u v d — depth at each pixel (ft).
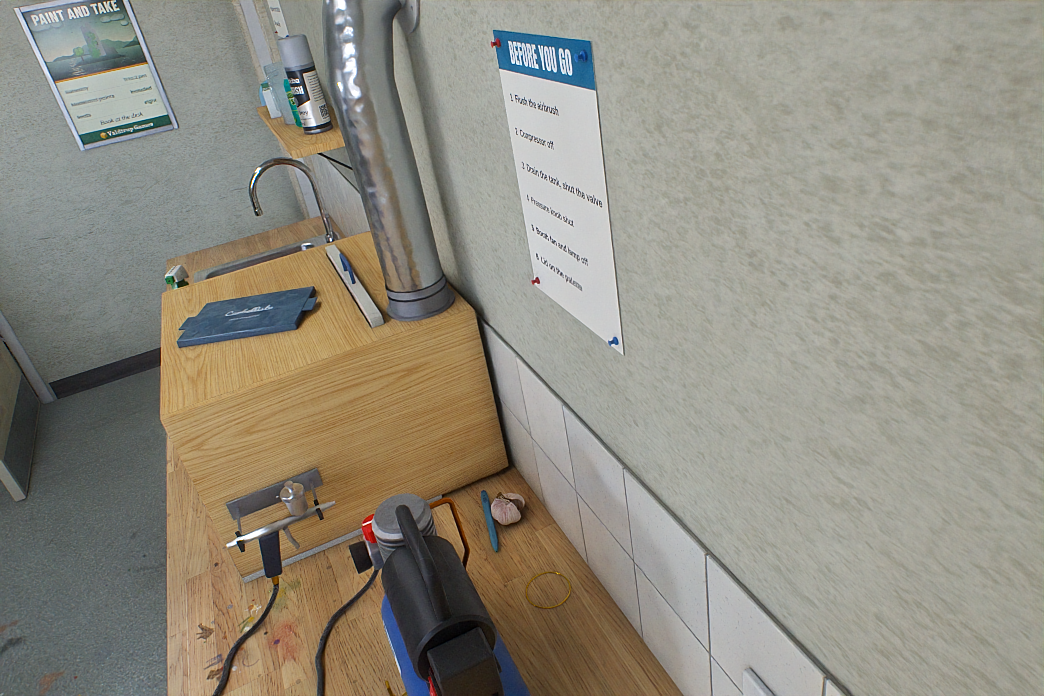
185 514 4.438
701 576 2.342
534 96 2.318
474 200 3.326
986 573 1.273
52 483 10.258
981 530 1.250
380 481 3.942
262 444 3.561
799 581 1.855
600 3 1.788
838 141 1.247
